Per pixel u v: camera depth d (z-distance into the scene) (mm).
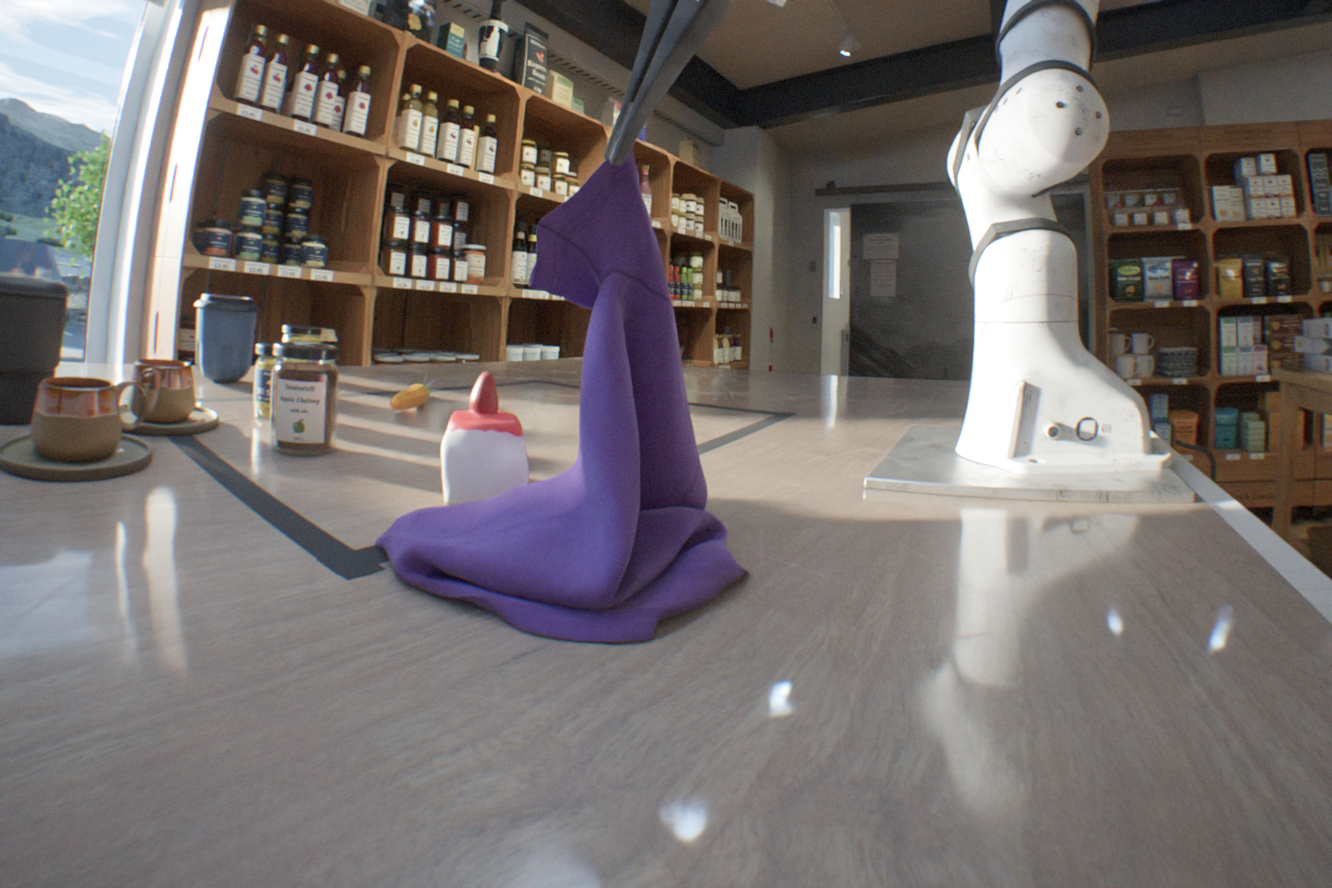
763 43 3394
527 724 173
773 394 1114
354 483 414
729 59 3576
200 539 260
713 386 1210
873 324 4833
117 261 1168
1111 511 384
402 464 487
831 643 242
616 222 378
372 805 120
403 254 1585
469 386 986
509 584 257
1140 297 2382
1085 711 166
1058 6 590
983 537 366
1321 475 1785
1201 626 205
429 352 1769
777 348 4997
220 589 217
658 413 358
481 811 127
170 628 175
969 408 583
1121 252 2668
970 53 3419
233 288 1371
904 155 5029
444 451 417
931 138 4941
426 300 1976
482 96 2072
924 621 257
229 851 90
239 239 1182
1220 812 103
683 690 204
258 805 107
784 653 234
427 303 1979
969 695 190
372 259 1471
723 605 283
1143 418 474
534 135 2517
